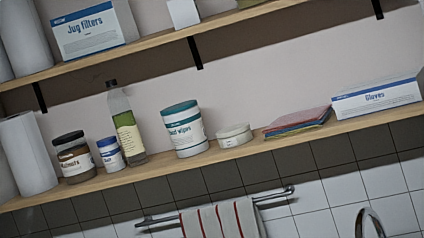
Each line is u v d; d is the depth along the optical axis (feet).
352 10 8.240
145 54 9.022
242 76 8.743
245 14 7.827
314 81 8.520
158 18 8.883
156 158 8.971
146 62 9.040
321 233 8.838
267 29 8.546
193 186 9.170
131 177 8.587
